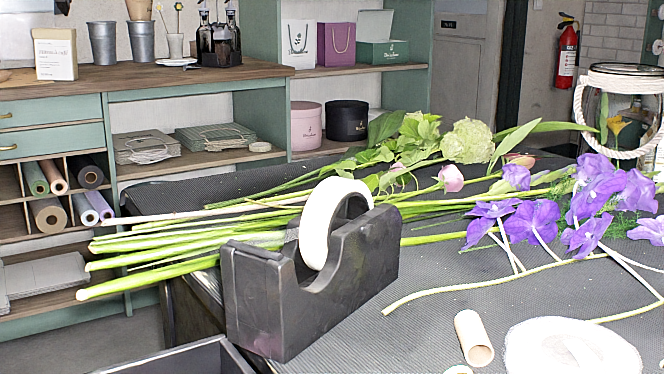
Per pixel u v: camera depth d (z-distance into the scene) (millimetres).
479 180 1012
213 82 2202
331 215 573
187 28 2745
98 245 736
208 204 889
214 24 2390
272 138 2569
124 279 648
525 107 4052
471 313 555
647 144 1251
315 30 3031
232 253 513
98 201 2206
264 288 502
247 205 875
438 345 549
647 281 667
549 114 4200
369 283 616
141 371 540
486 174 1055
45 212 2015
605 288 651
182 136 2564
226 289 530
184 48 2763
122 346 2111
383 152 1022
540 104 4123
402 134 1096
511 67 3926
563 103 4247
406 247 757
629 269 640
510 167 966
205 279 680
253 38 2715
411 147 1025
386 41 3100
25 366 1988
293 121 2738
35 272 2305
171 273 674
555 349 520
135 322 2265
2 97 1856
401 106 3205
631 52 3868
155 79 2089
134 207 920
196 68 2285
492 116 4097
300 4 2951
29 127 1947
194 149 2458
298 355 534
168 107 2736
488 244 768
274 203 894
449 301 626
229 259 516
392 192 901
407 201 854
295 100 3080
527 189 960
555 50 4054
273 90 2487
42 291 2221
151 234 784
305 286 598
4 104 1886
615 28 3938
